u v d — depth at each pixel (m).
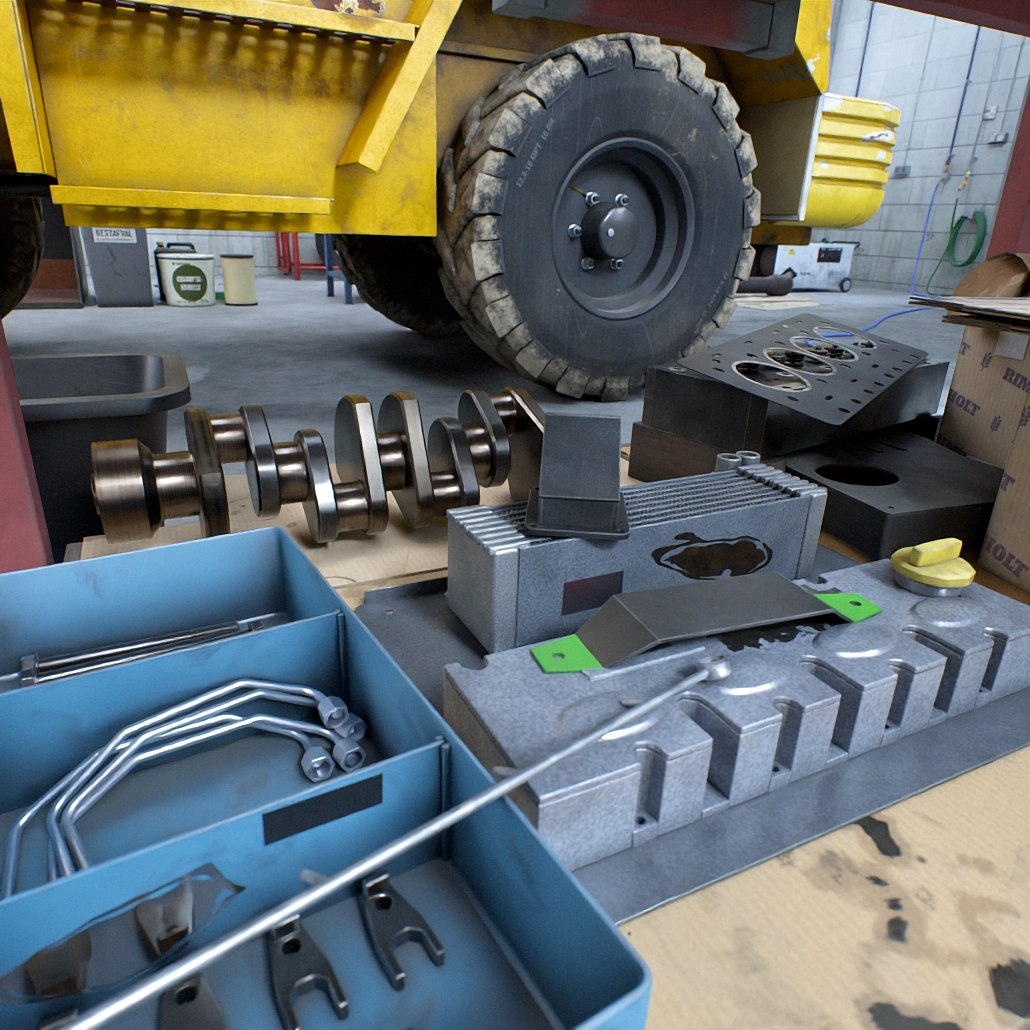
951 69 6.780
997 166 6.532
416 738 0.443
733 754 0.464
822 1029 0.348
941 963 0.382
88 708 0.454
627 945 0.284
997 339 1.053
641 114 1.960
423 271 3.238
